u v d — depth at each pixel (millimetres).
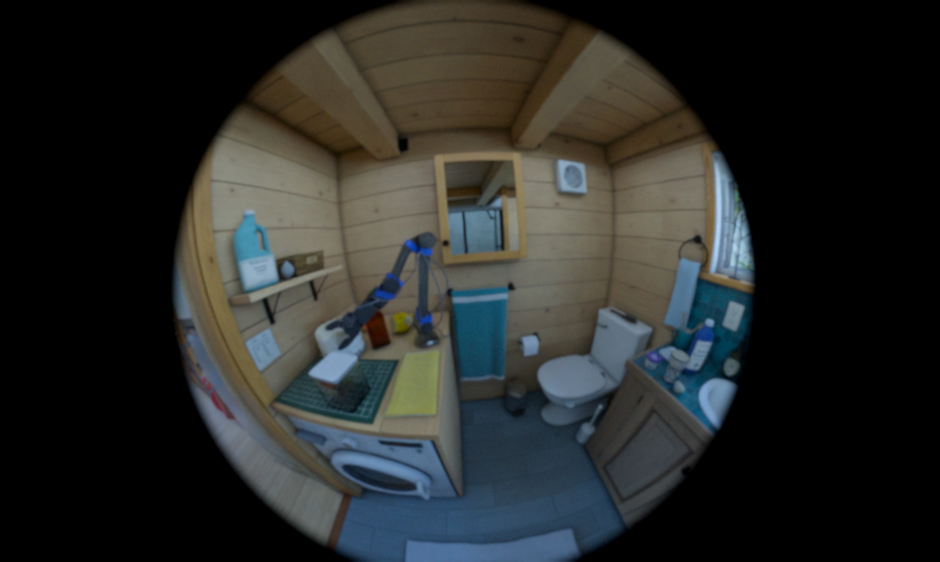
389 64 308
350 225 944
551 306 1150
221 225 237
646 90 257
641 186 678
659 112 329
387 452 427
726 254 302
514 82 440
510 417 1166
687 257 482
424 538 390
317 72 184
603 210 963
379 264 1023
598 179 901
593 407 988
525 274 1076
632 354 752
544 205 957
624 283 969
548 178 908
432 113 643
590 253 1049
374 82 372
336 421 357
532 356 1263
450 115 675
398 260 631
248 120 209
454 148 847
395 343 776
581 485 553
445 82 443
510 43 254
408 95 489
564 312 1166
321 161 678
